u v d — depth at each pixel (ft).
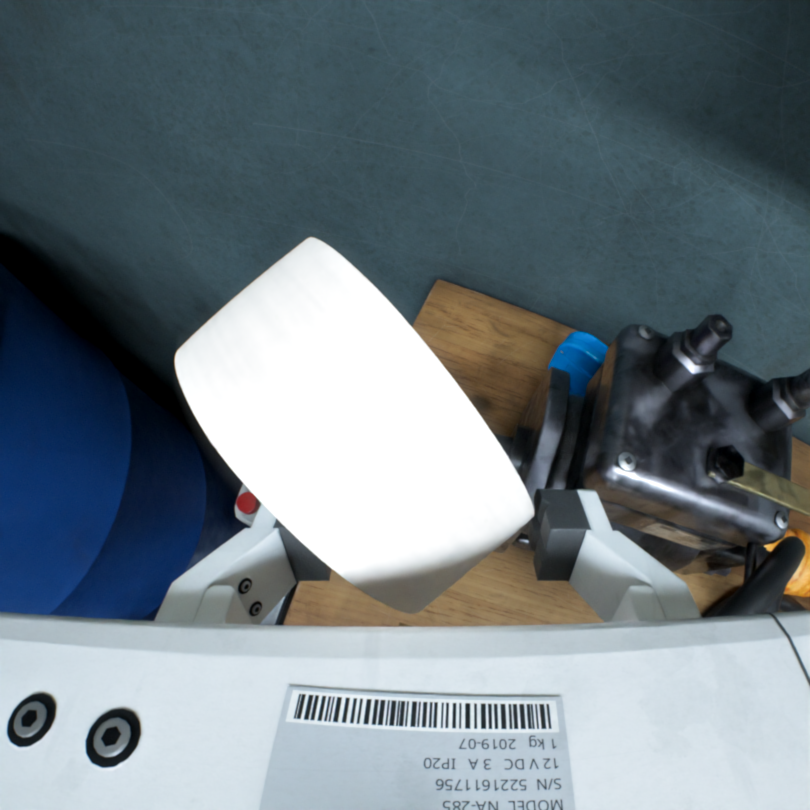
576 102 0.636
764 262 0.825
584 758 0.168
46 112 0.746
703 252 0.870
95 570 1.866
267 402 0.216
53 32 0.516
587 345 1.032
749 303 0.952
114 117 0.785
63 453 1.450
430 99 0.698
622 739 0.174
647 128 0.643
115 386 1.879
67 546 1.607
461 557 0.310
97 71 0.641
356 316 0.217
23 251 1.492
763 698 0.191
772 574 0.596
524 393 1.208
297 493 0.228
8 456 1.171
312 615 1.030
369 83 0.680
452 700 0.180
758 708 0.187
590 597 0.335
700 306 1.028
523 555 1.133
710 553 0.863
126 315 1.985
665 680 0.196
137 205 1.139
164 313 1.879
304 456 0.224
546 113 0.675
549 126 0.701
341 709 0.172
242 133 0.838
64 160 0.936
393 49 0.601
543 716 0.179
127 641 0.181
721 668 0.202
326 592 1.044
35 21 0.477
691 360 0.562
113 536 1.900
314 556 0.311
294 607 1.026
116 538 1.929
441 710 0.177
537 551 0.349
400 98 0.706
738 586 1.219
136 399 2.113
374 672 0.187
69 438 1.474
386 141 0.818
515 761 0.164
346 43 0.597
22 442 1.222
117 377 1.926
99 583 1.951
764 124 0.550
